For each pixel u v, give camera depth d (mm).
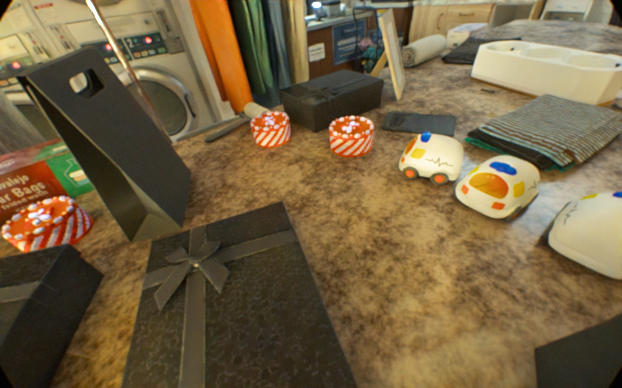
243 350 210
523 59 673
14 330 253
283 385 189
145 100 882
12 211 503
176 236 320
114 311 337
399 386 244
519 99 683
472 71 829
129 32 1824
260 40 800
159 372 205
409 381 246
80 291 339
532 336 264
